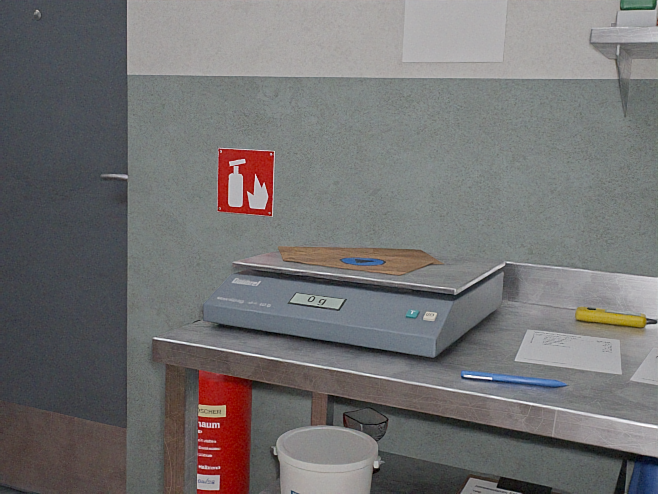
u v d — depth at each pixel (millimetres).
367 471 1323
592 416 973
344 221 1765
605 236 1540
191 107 1897
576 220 1559
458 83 1624
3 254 2528
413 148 1679
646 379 1121
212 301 1314
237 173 1862
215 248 1915
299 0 1749
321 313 1242
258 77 1813
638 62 1481
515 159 1594
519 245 1610
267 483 1931
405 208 1702
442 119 1646
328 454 1321
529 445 1650
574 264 1570
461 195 1648
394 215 1715
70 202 2390
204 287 1942
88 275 2394
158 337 1238
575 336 1347
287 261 1410
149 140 1959
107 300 2375
